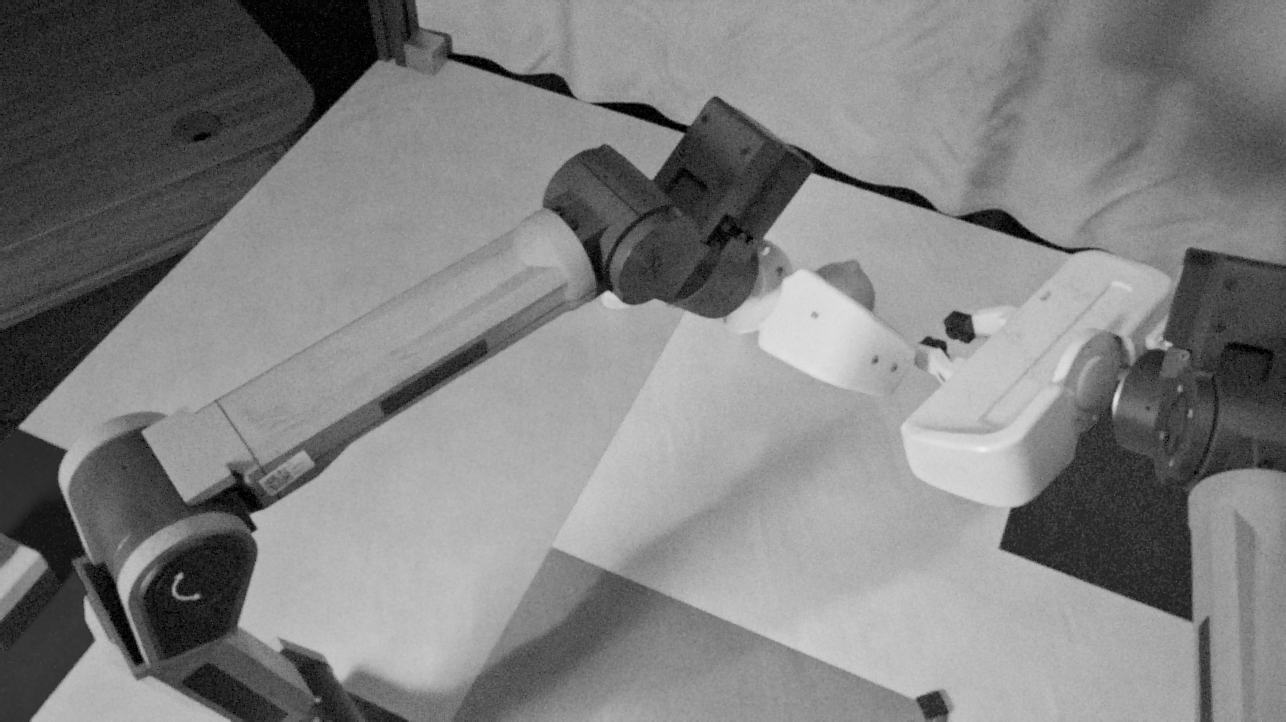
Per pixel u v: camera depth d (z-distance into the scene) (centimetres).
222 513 53.1
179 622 54.3
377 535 104.7
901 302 123.8
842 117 131.3
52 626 98.5
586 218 60.5
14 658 96.6
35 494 106.6
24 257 152.7
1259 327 58.7
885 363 71.6
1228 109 111.2
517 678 96.5
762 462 110.6
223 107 165.3
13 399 225.7
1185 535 106.5
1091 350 67.8
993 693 96.6
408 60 145.9
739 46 130.8
